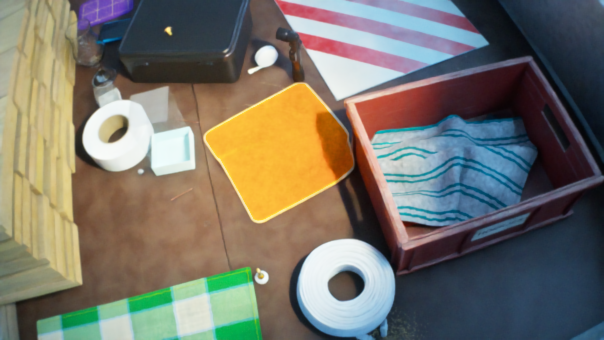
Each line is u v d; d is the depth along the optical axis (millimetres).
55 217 836
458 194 931
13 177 707
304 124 1074
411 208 912
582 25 921
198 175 1036
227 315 893
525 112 994
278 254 945
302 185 1006
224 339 873
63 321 898
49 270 771
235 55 1093
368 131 983
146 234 980
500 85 966
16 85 760
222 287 919
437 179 968
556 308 855
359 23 1207
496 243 910
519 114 1022
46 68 917
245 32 1161
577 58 983
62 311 910
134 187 1033
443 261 900
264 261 940
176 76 1136
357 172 1016
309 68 1151
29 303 919
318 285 853
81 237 985
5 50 780
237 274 930
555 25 1025
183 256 954
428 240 760
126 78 1181
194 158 1056
